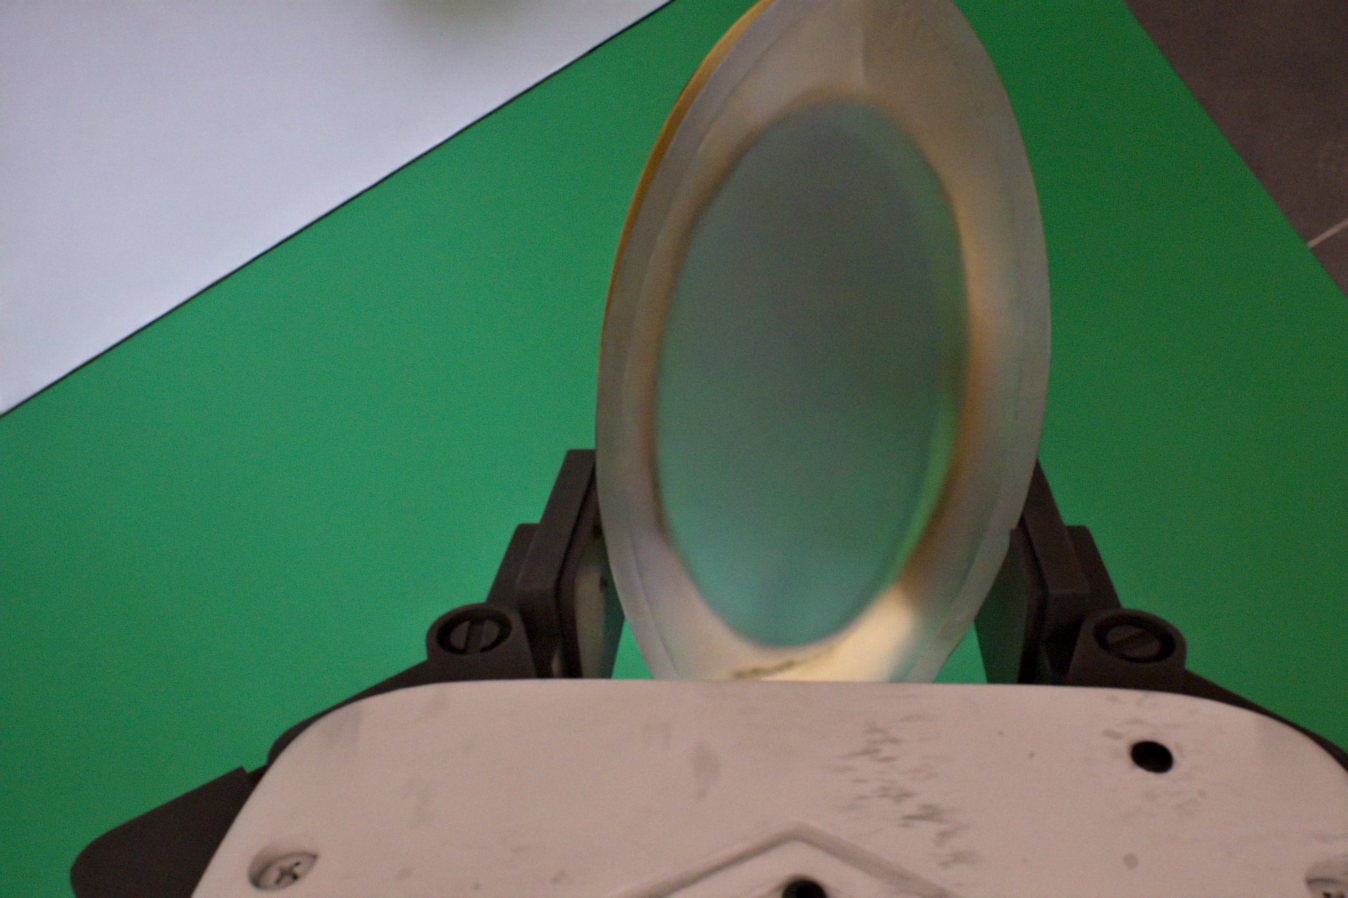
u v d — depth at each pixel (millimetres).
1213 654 432
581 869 83
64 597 477
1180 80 465
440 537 466
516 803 89
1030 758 91
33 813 465
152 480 481
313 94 419
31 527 483
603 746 94
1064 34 472
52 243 413
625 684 101
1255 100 1258
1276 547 436
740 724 96
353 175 477
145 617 473
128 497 481
